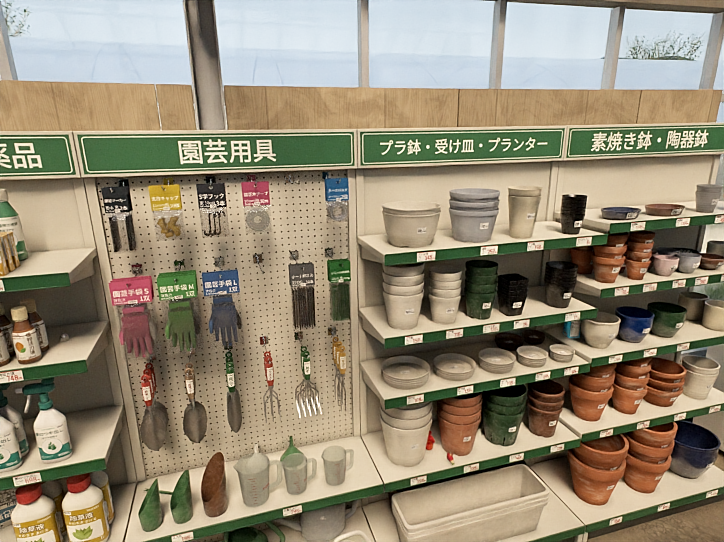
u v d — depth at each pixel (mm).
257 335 1821
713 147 2189
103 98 1536
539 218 2058
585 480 2138
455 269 1754
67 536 1588
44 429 1393
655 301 2395
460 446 1914
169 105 1596
